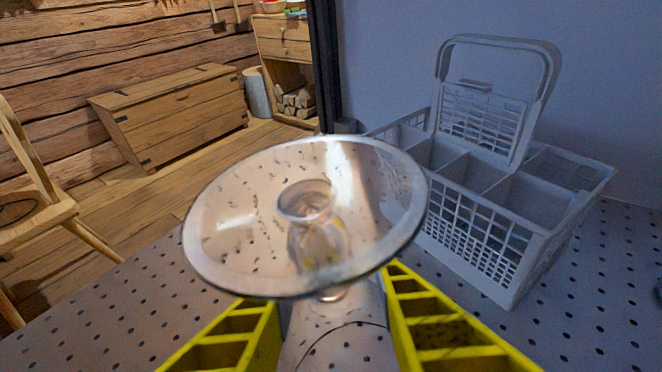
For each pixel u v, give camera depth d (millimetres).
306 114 2400
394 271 127
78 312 343
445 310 94
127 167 2193
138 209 1772
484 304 313
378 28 501
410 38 478
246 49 2727
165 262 394
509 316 301
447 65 320
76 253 1514
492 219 272
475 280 328
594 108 386
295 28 1962
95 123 2000
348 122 622
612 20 335
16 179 1779
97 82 1939
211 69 2297
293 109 2475
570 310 302
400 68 515
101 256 1483
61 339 318
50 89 1774
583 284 324
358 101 608
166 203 1799
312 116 2508
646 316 292
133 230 1623
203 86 2159
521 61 405
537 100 256
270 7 2051
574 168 436
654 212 401
